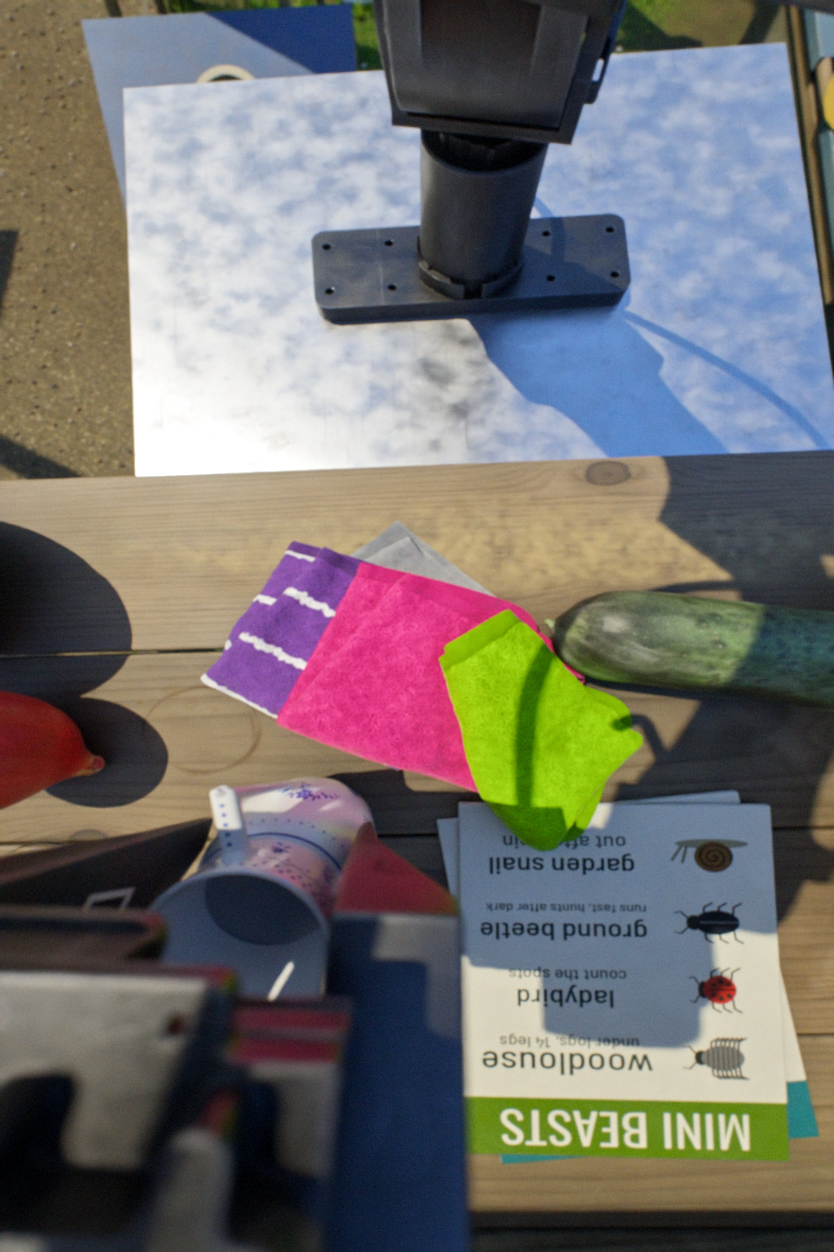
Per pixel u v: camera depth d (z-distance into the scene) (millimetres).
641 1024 163
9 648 184
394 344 231
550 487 183
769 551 179
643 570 180
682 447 224
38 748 143
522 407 227
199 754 179
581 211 233
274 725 179
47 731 148
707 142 234
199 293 236
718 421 224
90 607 184
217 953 105
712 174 233
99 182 1026
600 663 137
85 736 181
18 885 66
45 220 1023
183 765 179
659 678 138
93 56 741
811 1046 166
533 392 228
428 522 183
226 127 241
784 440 223
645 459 183
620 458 183
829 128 666
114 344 999
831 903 170
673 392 226
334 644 163
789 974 168
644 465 182
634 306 229
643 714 176
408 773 177
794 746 174
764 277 228
